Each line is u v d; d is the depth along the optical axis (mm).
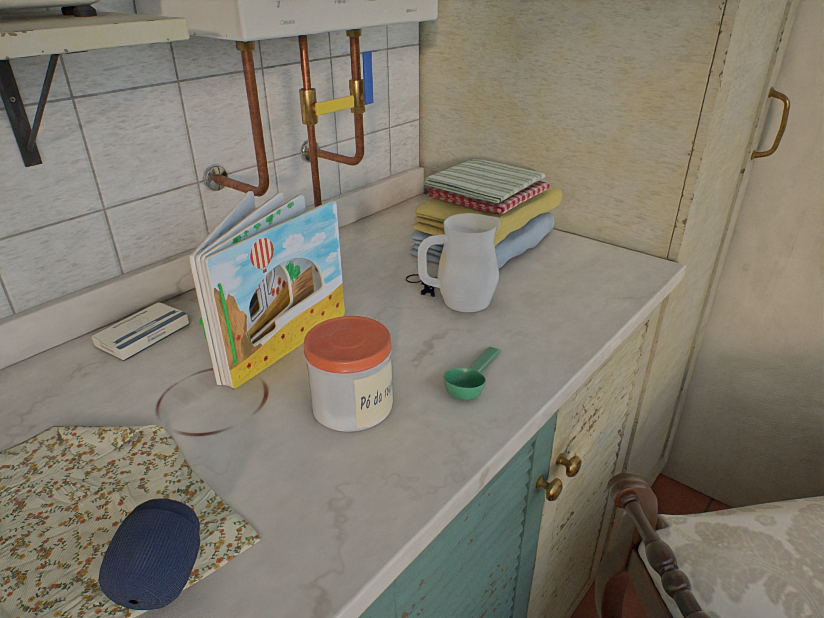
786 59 1195
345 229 1173
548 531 982
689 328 1387
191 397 723
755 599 802
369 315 887
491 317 880
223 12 659
